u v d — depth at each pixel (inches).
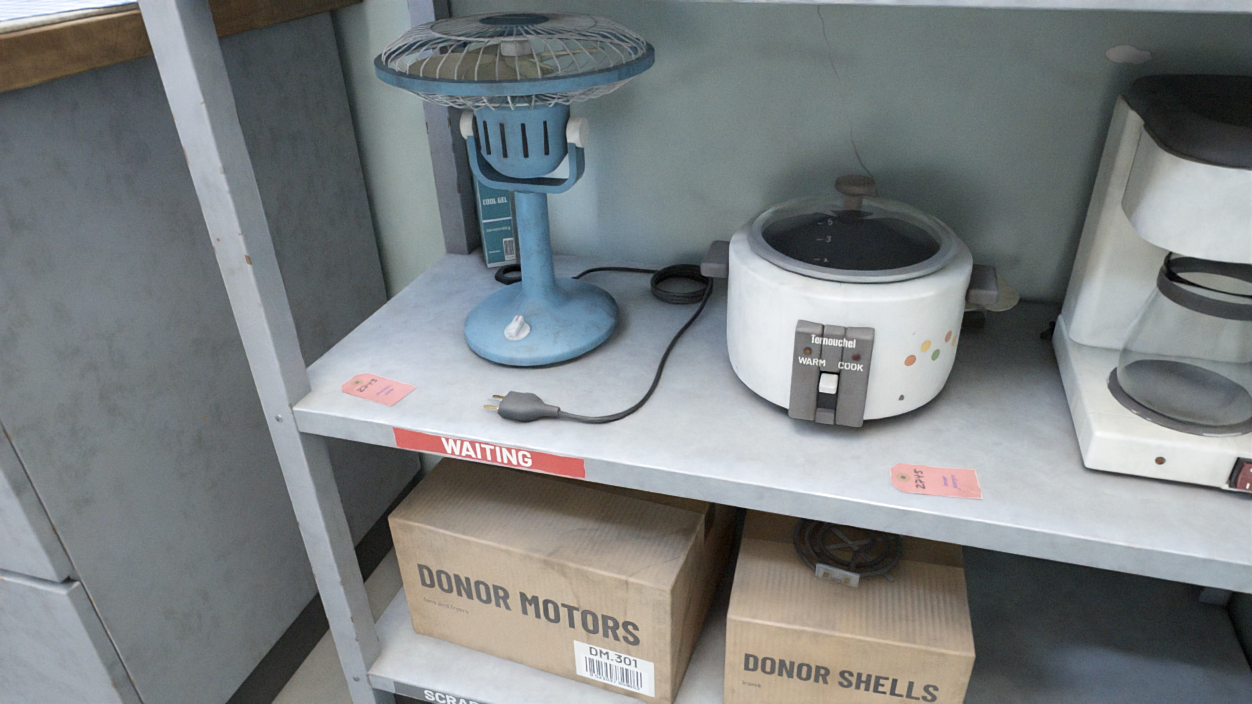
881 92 37.50
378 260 48.73
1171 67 34.00
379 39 42.88
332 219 44.16
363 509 50.37
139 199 32.51
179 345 35.27
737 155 40.73
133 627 34.71
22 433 29.05
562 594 37.26
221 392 37.93
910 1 19.95
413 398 33.34
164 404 34.88
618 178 43.05
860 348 28.03
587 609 37.17
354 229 46.13
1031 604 43.84
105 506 32.68
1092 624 42.62
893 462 29.32
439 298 41.10
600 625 37.40
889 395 29.85
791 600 36.16
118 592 33.77
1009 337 36.88
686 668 40.38
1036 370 34.46
